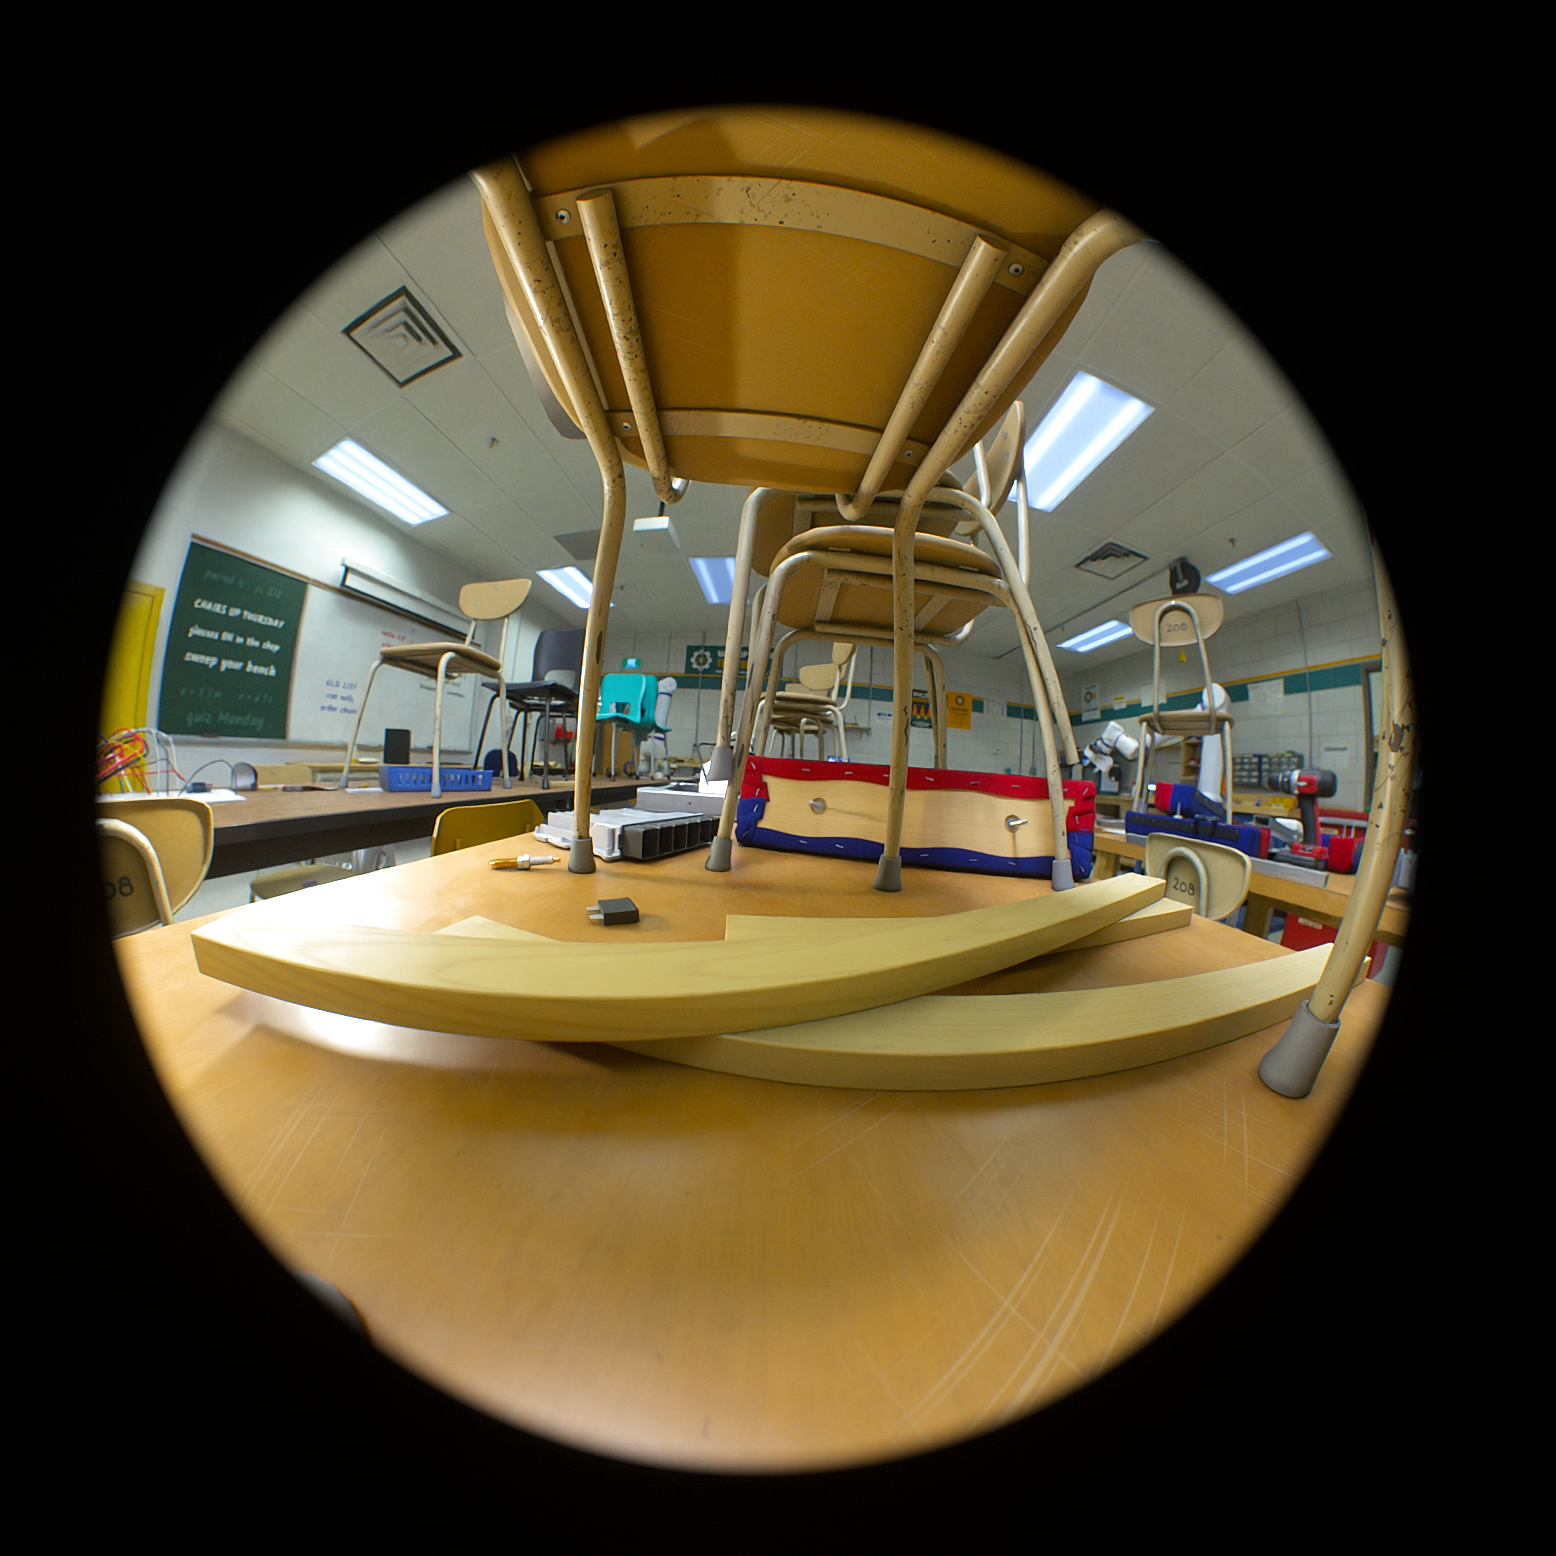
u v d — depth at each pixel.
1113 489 1.569
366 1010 0.086
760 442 0.276
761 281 0.126
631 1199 0.071
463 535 2.684
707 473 0.321
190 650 0.801
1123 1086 0.095
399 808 0.626
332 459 1.266
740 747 0.446
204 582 0.782
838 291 0.128
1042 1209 0.059
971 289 0.098
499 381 1.241
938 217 0.067
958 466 1.879
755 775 0.598
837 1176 0.084
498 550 3.059
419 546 2.601
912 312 0.133
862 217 0.077
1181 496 1.314
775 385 0.211
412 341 0.801
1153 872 0.655
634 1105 0.108
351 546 1.884
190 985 0.056
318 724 1.927
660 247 0.100
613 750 2.308
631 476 2.258
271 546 1.199
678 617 5.147
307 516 1.400
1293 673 1.559
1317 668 1.284
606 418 0.227
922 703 5.516
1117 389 0.910
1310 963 0.093
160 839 0.140
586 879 0.359
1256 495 0.911
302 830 0.399
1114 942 0.232
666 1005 0.122
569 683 5.519
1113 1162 0.065
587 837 0.380
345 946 0.098
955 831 0.492
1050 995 0.146
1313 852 0.325
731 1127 0.103
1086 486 1.653
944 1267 0.051
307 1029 0.082
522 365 1.182
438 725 0.828
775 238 0.097
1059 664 5.024
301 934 0.092
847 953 0.165
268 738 1.497
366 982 0.087
